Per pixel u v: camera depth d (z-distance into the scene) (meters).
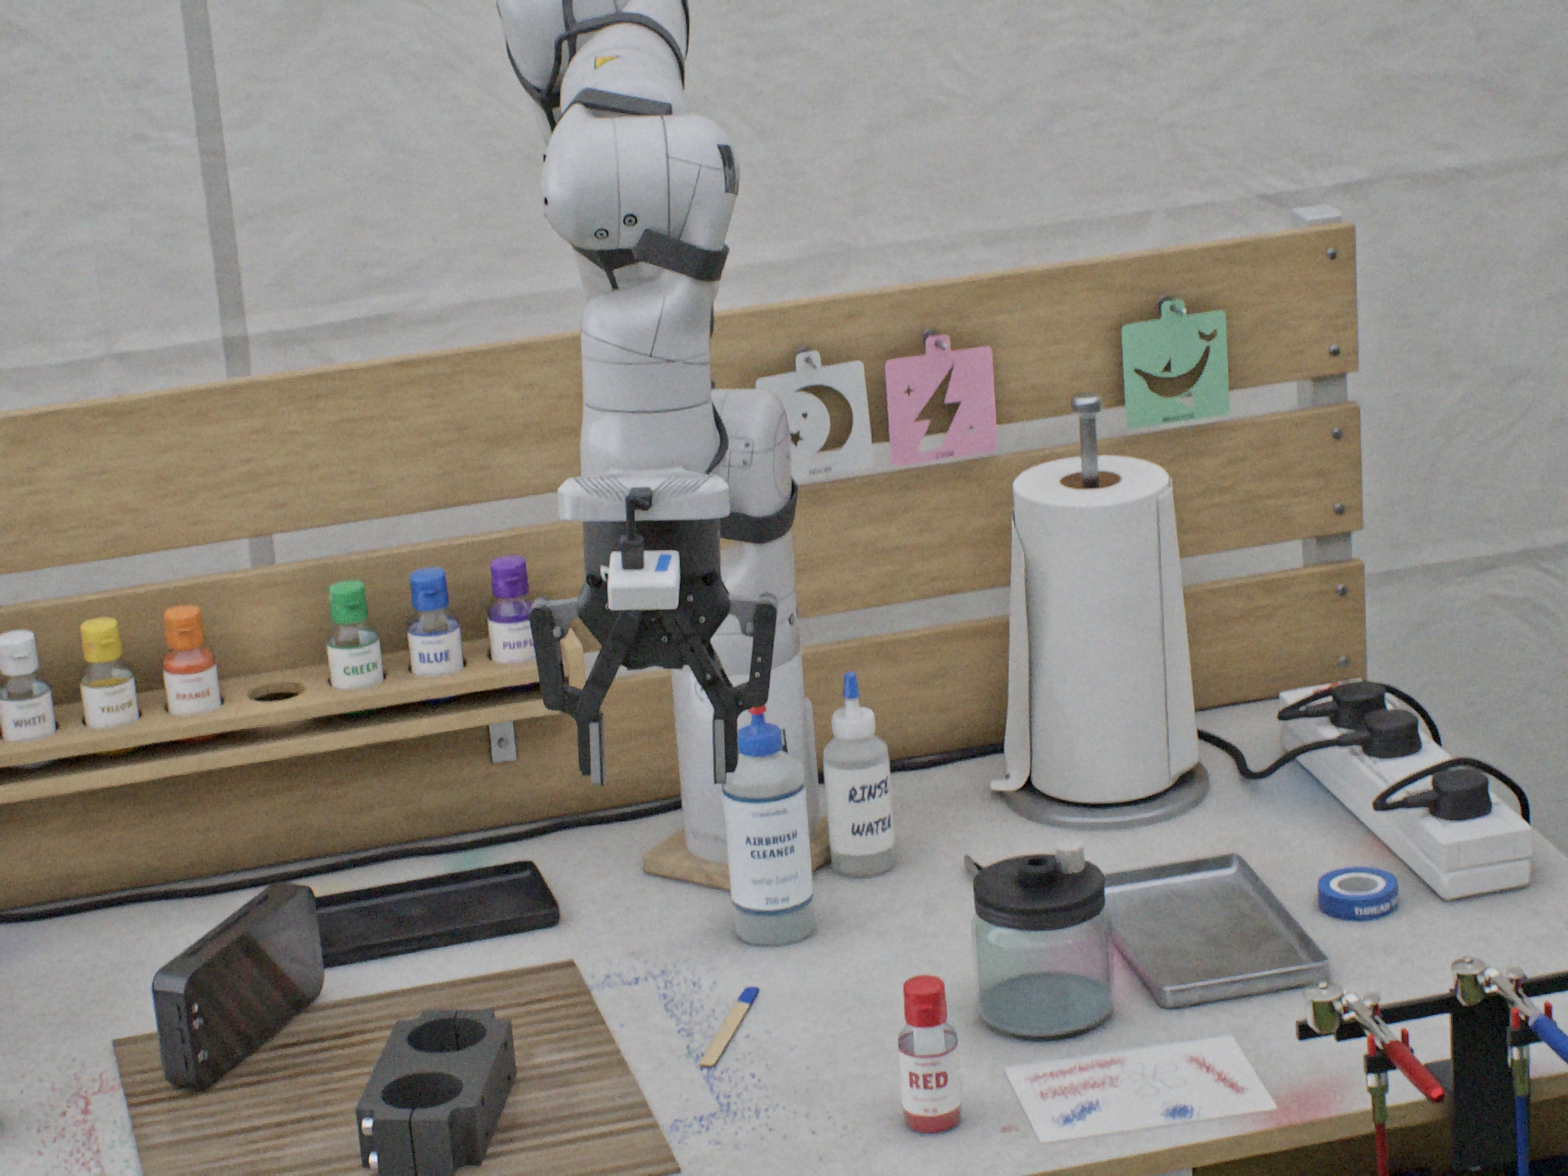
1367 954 2.629
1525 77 3.188
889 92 3.060
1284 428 2.993
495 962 2.718
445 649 2.819
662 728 2.942
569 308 3.049
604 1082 2.530
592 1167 2.424
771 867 2.688
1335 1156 2.593
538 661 2.207
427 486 2.839
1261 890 2.712
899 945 2.696
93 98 2.911
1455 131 3.188
